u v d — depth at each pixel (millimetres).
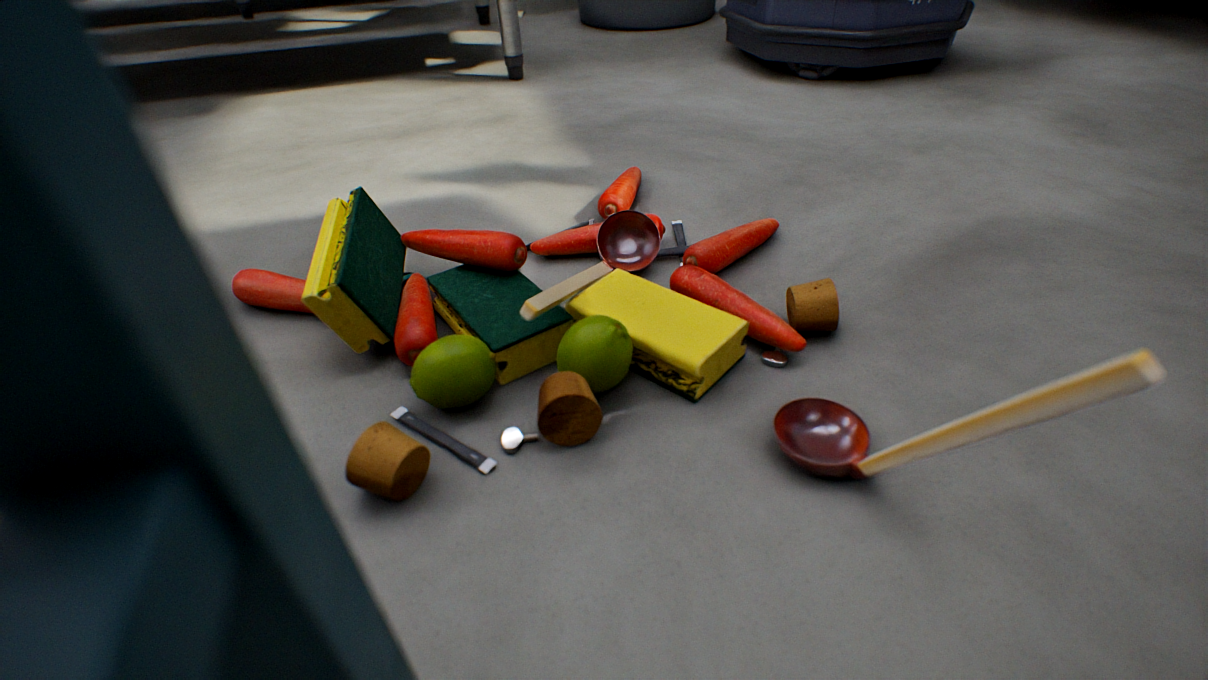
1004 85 1164
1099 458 460
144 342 105
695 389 518
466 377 502
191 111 1265
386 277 612
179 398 113
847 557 405
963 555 403
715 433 498
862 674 348
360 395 553
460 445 491
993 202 792
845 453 465
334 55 1602
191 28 1987
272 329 640
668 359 521
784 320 613
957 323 597
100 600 96
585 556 415
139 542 104
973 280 654
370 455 437
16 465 111
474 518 443
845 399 522
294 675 169
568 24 1779
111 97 110
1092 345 562
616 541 423
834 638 364
